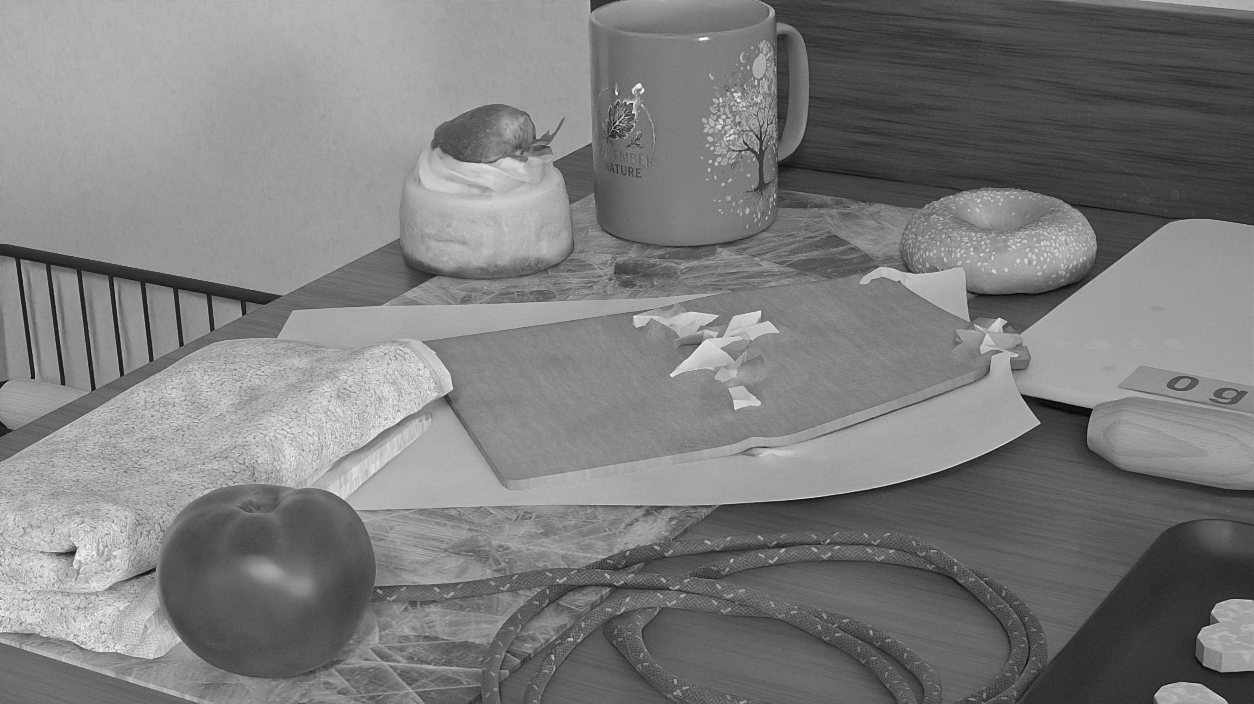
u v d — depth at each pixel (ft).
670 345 3.048
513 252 3.372
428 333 3.176
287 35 4.423
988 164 3.689
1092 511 2.600
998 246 3.229
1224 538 2.448
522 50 4.155
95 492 2.416
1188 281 3.126
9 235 5.011
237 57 4.506
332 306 3.314
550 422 2.836
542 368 3.005
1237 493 2.632
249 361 2.767
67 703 2.266
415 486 2.704
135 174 4.753
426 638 2.358
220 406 2.663
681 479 2.695
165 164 4.700
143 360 4.924
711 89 3.395
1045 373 2.834
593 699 2.244
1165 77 3.489
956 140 3.704
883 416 2.812
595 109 3.501
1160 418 2.549
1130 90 3.525
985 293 3.244
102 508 2.331
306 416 2.607
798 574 2.479
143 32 4.611
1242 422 2.518
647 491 2.665
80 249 4.911
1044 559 2.493
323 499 2.246
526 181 3.377
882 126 3.764
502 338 3.112
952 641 2.329
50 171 4.879
